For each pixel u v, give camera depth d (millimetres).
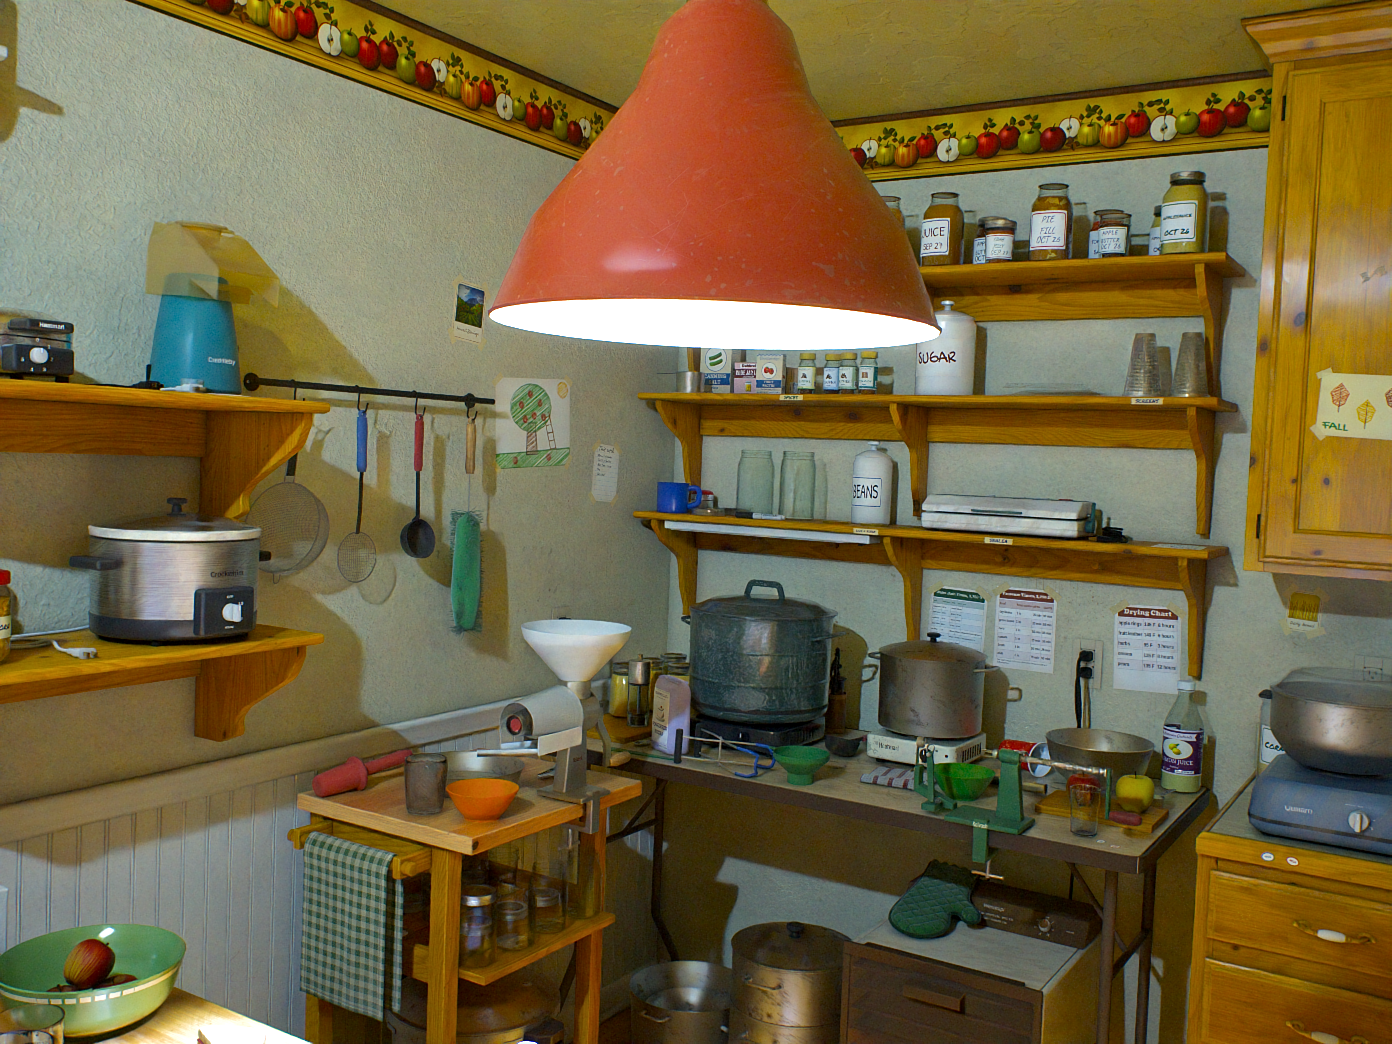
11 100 1987
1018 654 3104
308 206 2485
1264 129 2788
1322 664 2745
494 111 2916
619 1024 3454
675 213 731
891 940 2724
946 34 2633
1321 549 2444
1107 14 2481
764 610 2949
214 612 2008
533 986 2592
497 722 3030
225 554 2030
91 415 2110
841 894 3374
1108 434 2961
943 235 2967
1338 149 2424
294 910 2552
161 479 2248
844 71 2909
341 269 2564
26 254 2021
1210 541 2863
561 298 740
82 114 2086
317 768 2571
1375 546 2394
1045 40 2645
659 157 757
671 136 766
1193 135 2867
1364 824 2156
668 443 3604
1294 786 2238
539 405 3113
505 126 2950
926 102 3130
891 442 3275
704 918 3608
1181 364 2750
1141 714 2951
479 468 2945
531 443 3096
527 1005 2532
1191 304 2858
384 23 2621
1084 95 2985
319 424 2540
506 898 2735
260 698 2240
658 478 3572
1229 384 2836
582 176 785
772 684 2932
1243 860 2244
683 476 3620
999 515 2955
